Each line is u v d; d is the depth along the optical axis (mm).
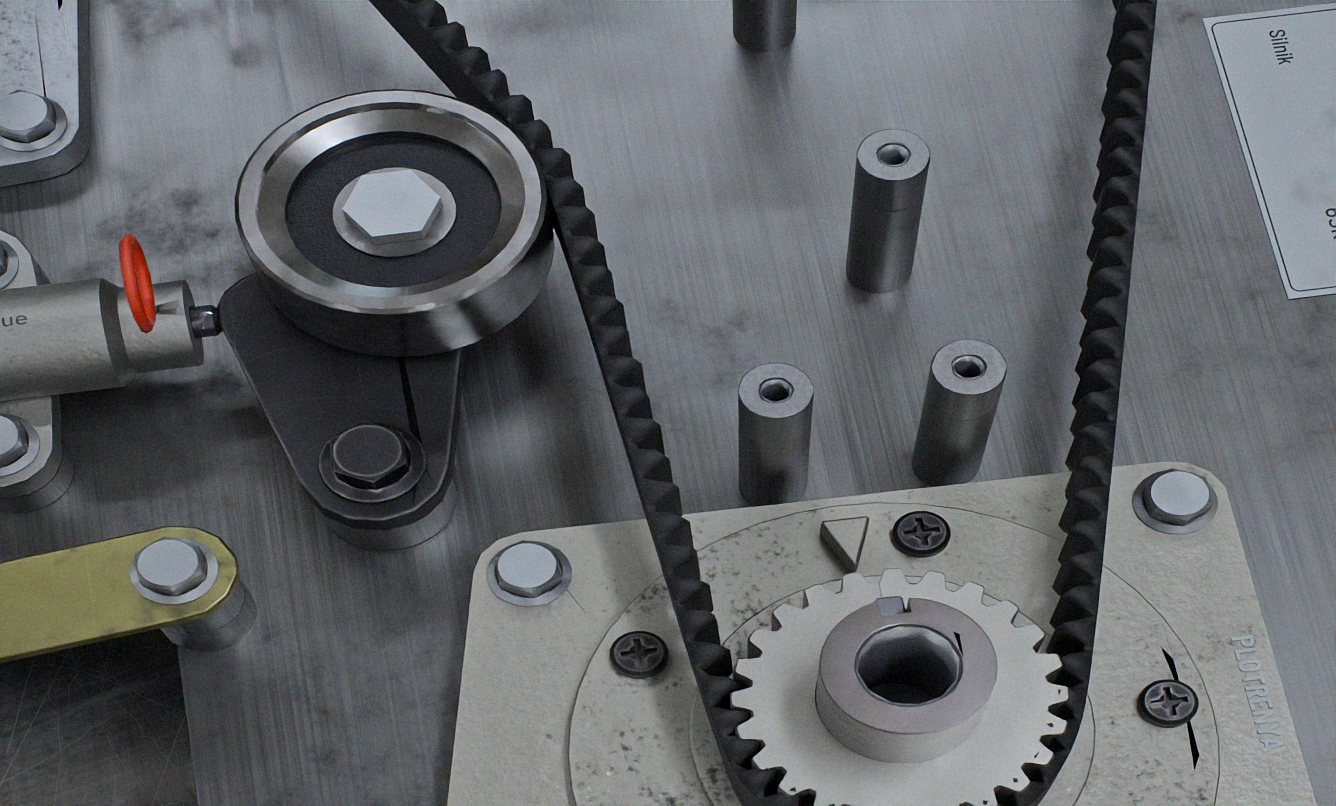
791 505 614
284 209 602
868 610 528
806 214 663
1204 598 604
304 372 617
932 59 678
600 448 641
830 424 642
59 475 630
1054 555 603
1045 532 611
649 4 685
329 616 627
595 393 646
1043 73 676
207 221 665
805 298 655
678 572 572
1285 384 644
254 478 640
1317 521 632
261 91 678
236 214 596
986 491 614
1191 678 592
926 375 647
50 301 615
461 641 624
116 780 720
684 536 579
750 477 615
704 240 661
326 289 588
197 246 662
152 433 644
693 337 651
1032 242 659
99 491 639
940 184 665
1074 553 580
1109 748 587
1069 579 574
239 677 622
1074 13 682
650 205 664
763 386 574
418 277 598
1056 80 675
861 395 645
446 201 604
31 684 730
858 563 600
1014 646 556
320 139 607
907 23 682
